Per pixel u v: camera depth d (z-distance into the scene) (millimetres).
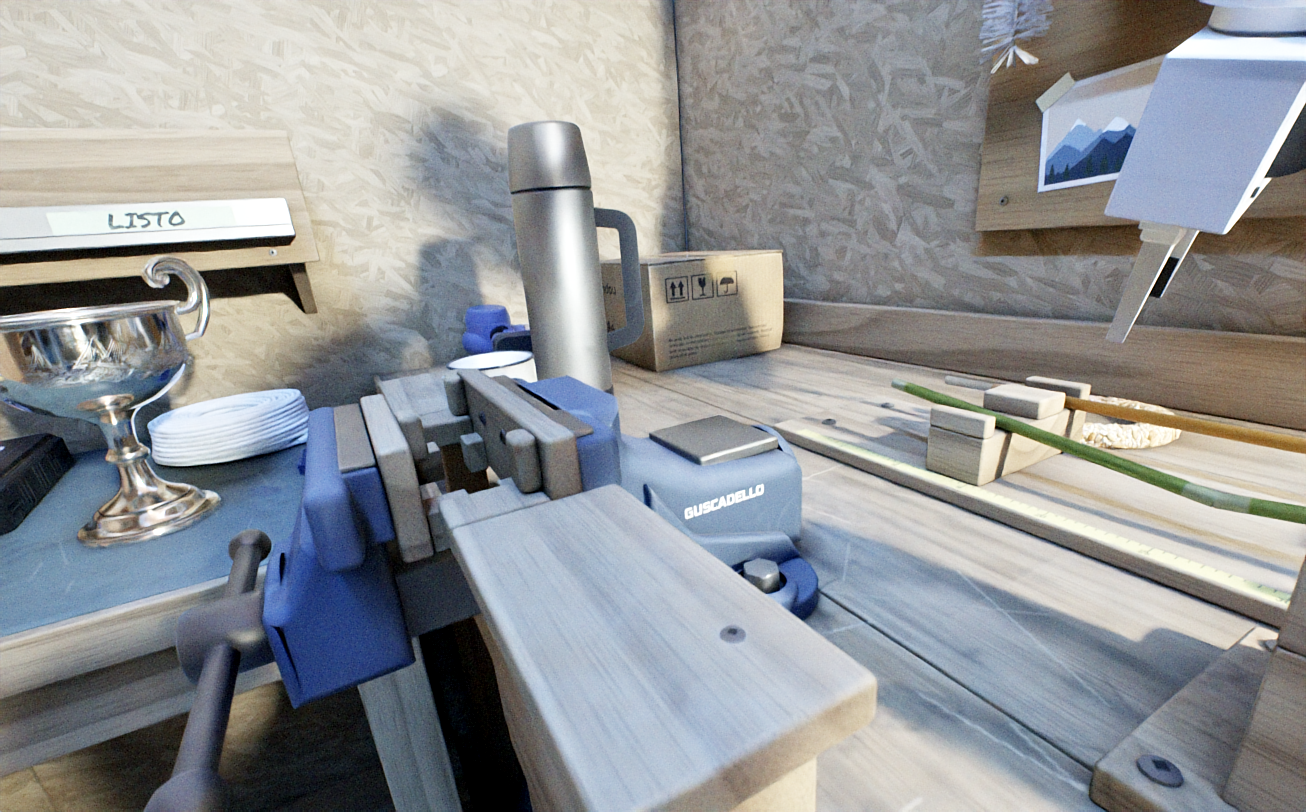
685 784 91
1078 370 574
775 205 919
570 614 134
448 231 947
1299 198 421
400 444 197
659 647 121
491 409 252
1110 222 524
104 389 464
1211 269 487
